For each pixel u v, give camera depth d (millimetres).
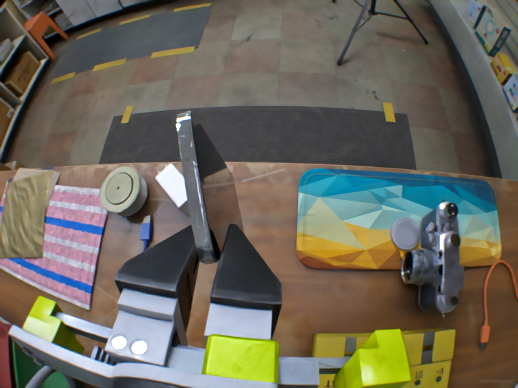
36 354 83
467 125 1232
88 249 397
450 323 313
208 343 83
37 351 79
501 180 362
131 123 1436
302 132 1298
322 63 1427
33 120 1619
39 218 423
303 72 1417
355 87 1357
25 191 448
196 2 1769
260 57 1482
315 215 378
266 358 80
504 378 263
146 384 69
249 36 1554
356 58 1422
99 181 437
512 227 337
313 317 342
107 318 365
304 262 361
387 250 353
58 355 77
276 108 1355
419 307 327
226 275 111
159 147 1360
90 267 388
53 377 334
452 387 280
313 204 383
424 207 364
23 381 302
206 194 136
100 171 443
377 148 1238
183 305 111
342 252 360
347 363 96
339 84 1371
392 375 80
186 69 1517
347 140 1264
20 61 1511
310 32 1520
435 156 1199
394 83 1347
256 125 1335
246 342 84
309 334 336
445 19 1326
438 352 266
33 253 403
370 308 336
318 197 385
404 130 1252
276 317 105
